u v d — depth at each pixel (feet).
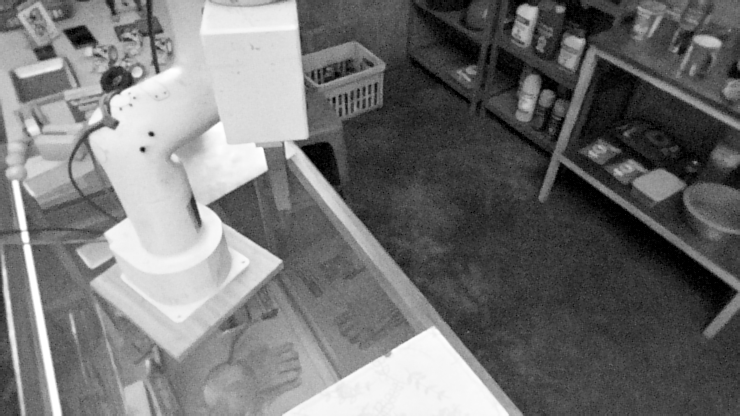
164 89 1.753
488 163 7.877
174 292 2.119
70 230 2.573
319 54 8.629
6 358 5.449
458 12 8.567
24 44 5.287
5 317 5.812
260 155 3.031
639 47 5.380
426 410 1.938
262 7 0.914
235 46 0.870
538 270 6.381
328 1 8.285
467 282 6.235
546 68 7.093
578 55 6.811
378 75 8.426
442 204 7.214
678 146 6.472
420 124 8.598
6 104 4.493
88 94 4.054
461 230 6.857
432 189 7.437
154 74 4.884
